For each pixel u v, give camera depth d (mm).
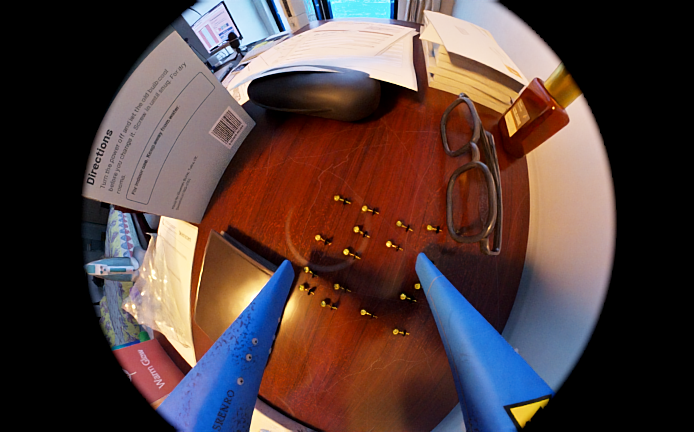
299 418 86
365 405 85
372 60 132
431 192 109
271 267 106
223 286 101
